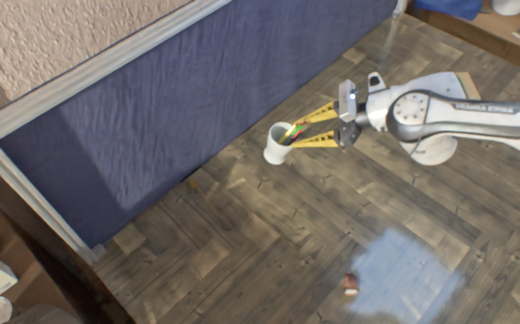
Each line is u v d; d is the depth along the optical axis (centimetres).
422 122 68.0
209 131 128.7
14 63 123.4
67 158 91.6
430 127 67.5
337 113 94.1
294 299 110.3
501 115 63.1
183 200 129.2
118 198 114.4
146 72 94.7
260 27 116.9
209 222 124.5
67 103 83.4
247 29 113.2
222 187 131.9
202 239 121.2
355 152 139.2
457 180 131.8
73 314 98.5
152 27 86.4
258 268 115.6
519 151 138.2
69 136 88.8
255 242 120.3
